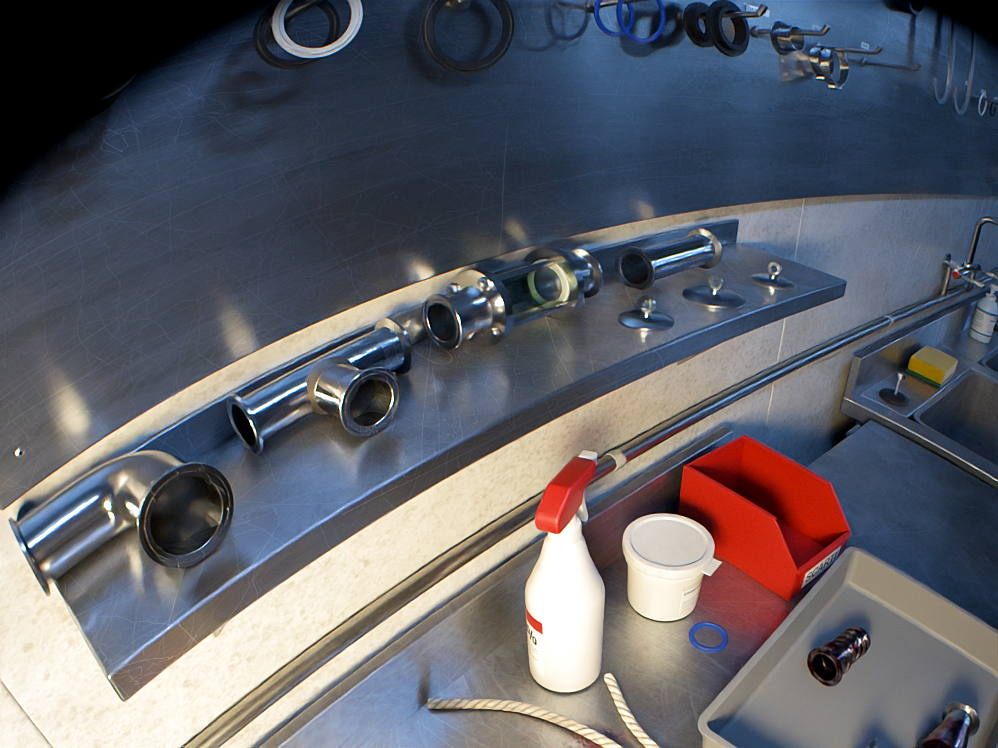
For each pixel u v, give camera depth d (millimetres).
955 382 1416
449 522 735
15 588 385
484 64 357
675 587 854
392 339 470
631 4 385
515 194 491
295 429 465
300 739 688
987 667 878
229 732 620
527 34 362
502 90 397
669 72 479
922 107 804
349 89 317
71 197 236
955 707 788
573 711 825
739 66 522
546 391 488
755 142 635
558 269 527
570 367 512
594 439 836
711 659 874
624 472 930
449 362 519
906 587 898
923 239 1183
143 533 340
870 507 1083
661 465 939
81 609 363
